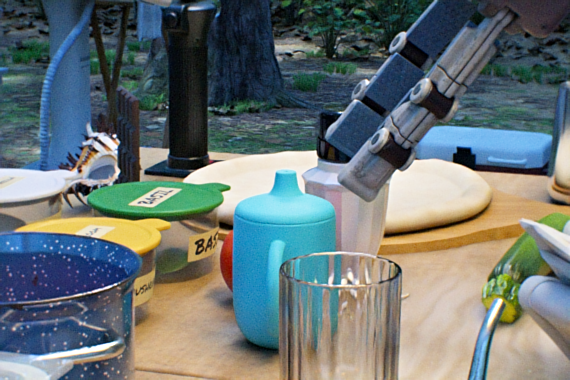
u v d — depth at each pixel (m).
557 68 8.074
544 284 0.895
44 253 0.946
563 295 0.873
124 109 1.251
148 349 0.993
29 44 8.781
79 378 0.836
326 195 1.119
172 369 0.956
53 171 1.246
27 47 8.484
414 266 1.191
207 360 0.973
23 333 0.815
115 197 1.163
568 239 0.888
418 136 0.926
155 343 1.005
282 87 6.877
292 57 8.244
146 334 1.023
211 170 1.407
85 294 0.822
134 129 1.223
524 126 6.443
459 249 1.241
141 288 1.031
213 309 1.078
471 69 0.908
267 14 6.827
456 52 0.908
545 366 0.968
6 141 6.013
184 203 1.147
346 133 0.999
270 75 6.829
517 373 0.955
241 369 0.957
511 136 4.640
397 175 1.444
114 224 1.083
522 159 4.420
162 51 6.813
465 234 1.251
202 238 1.142
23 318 0.813
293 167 1.467
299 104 6.813
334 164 1.121
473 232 1.257
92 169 1.345
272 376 0.946
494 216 1.308
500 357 0.984
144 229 1.069
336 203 1.118
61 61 4.659
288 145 5.991
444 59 0.909
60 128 4.709
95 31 5.052
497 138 4.601
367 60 8.290
